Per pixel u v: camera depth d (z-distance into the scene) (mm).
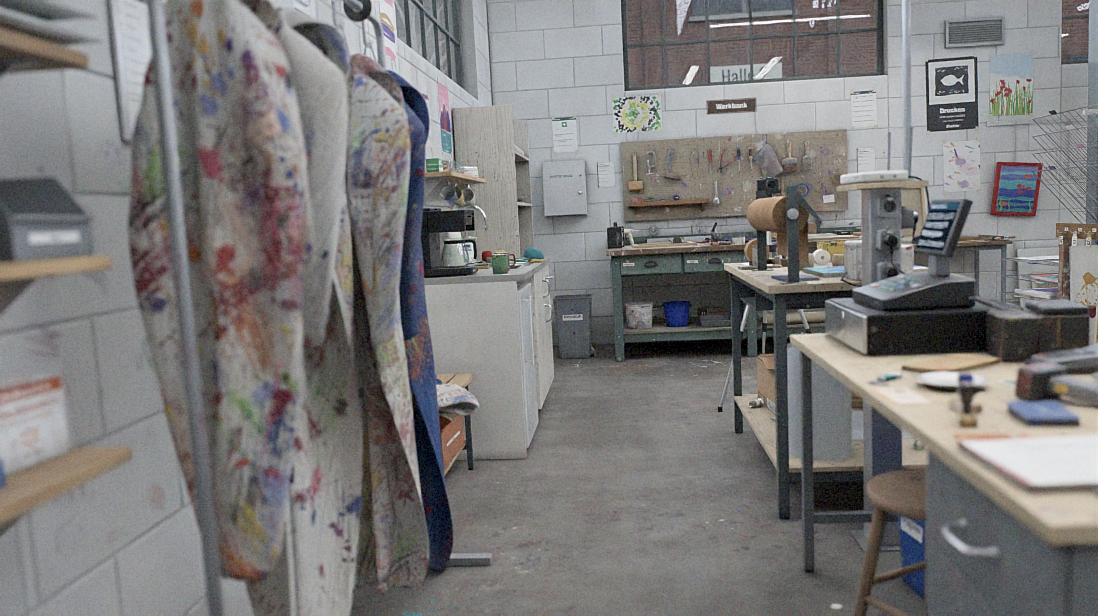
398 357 2356
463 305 3991
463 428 4063
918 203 6995
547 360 5110
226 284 1512
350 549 1943
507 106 5392
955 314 2129
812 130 7035
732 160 7039
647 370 6140
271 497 1534
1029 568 1096
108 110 1769
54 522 1550
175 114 1504
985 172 6962
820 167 7032
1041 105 6863
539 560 2840
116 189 1787
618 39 7076
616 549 2899
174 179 1378
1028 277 4933
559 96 7171
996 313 2040
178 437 1554
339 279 2232
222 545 1541
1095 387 1538
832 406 3124
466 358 4020
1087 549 1020
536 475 3779
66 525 1583
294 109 1577
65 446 1365
